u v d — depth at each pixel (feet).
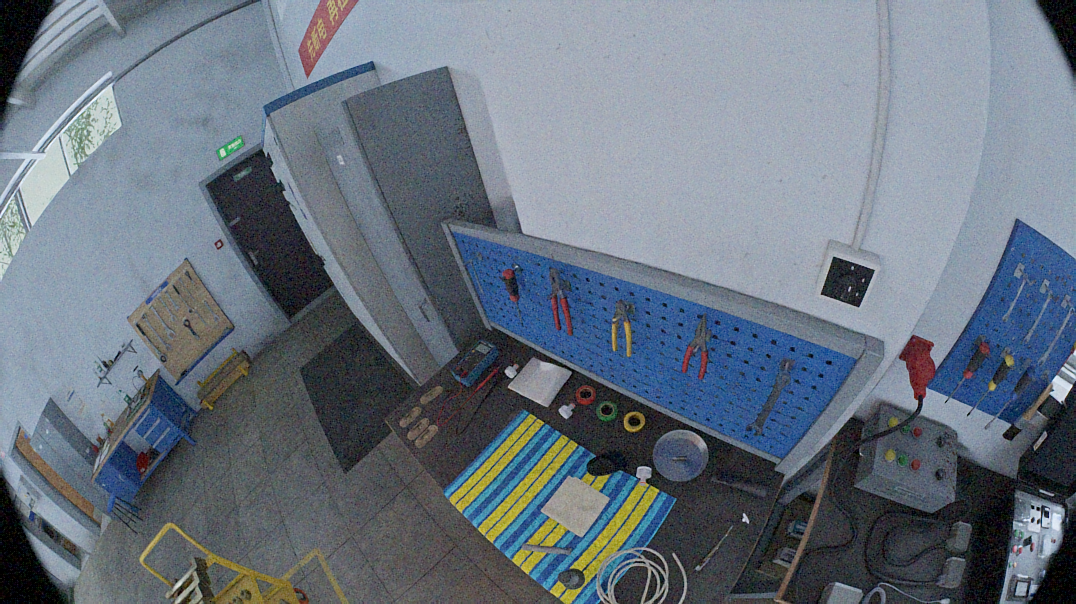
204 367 8.092
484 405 3.440
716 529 1.933
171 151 5.353
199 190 6.759
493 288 3.600
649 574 1.792
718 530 1.920
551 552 2.066
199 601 1.205
